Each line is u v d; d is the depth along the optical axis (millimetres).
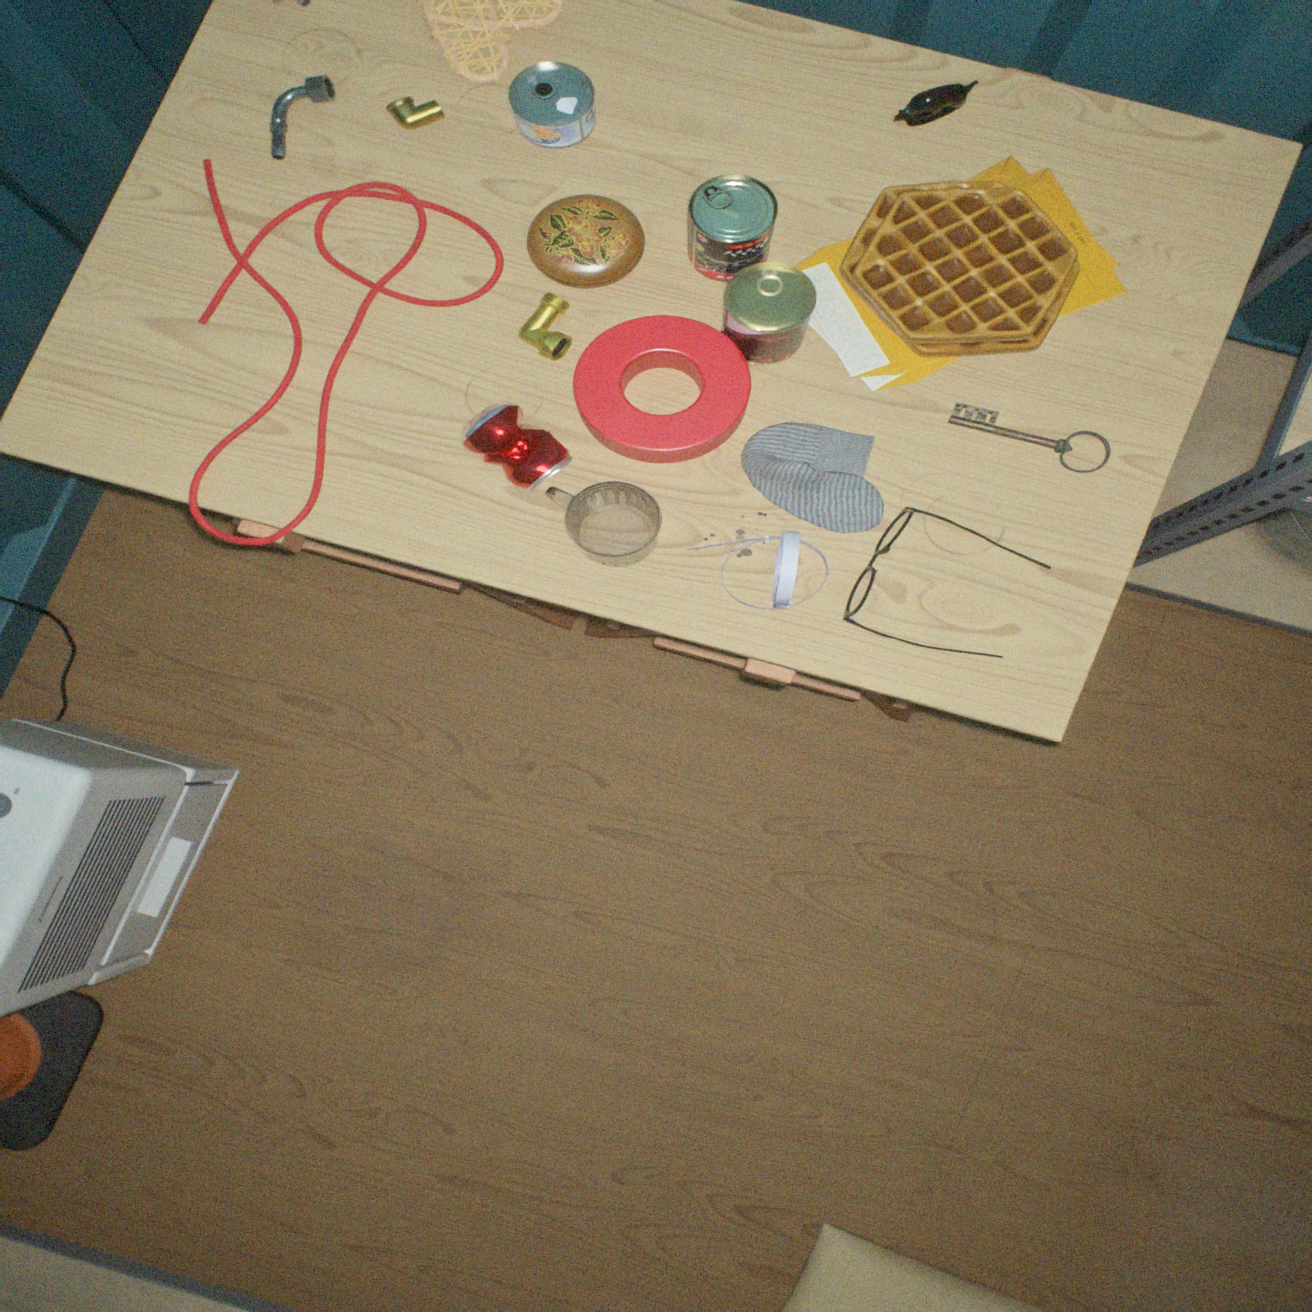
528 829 2036
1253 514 1462
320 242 1370
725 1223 1966
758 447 1337
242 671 2070
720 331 1359
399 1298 1960
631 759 2046
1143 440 1343
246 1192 1980
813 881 2022
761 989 2004
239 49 1403
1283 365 2003
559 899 2024
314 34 1404
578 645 2068
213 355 1365
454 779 2046
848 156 1381
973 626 1323
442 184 1383
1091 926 2009
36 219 1671
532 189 1381
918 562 1331
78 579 2090
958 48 1492
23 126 1637
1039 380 1351
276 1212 1976
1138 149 1378
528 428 1319
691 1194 1972
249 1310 1867
